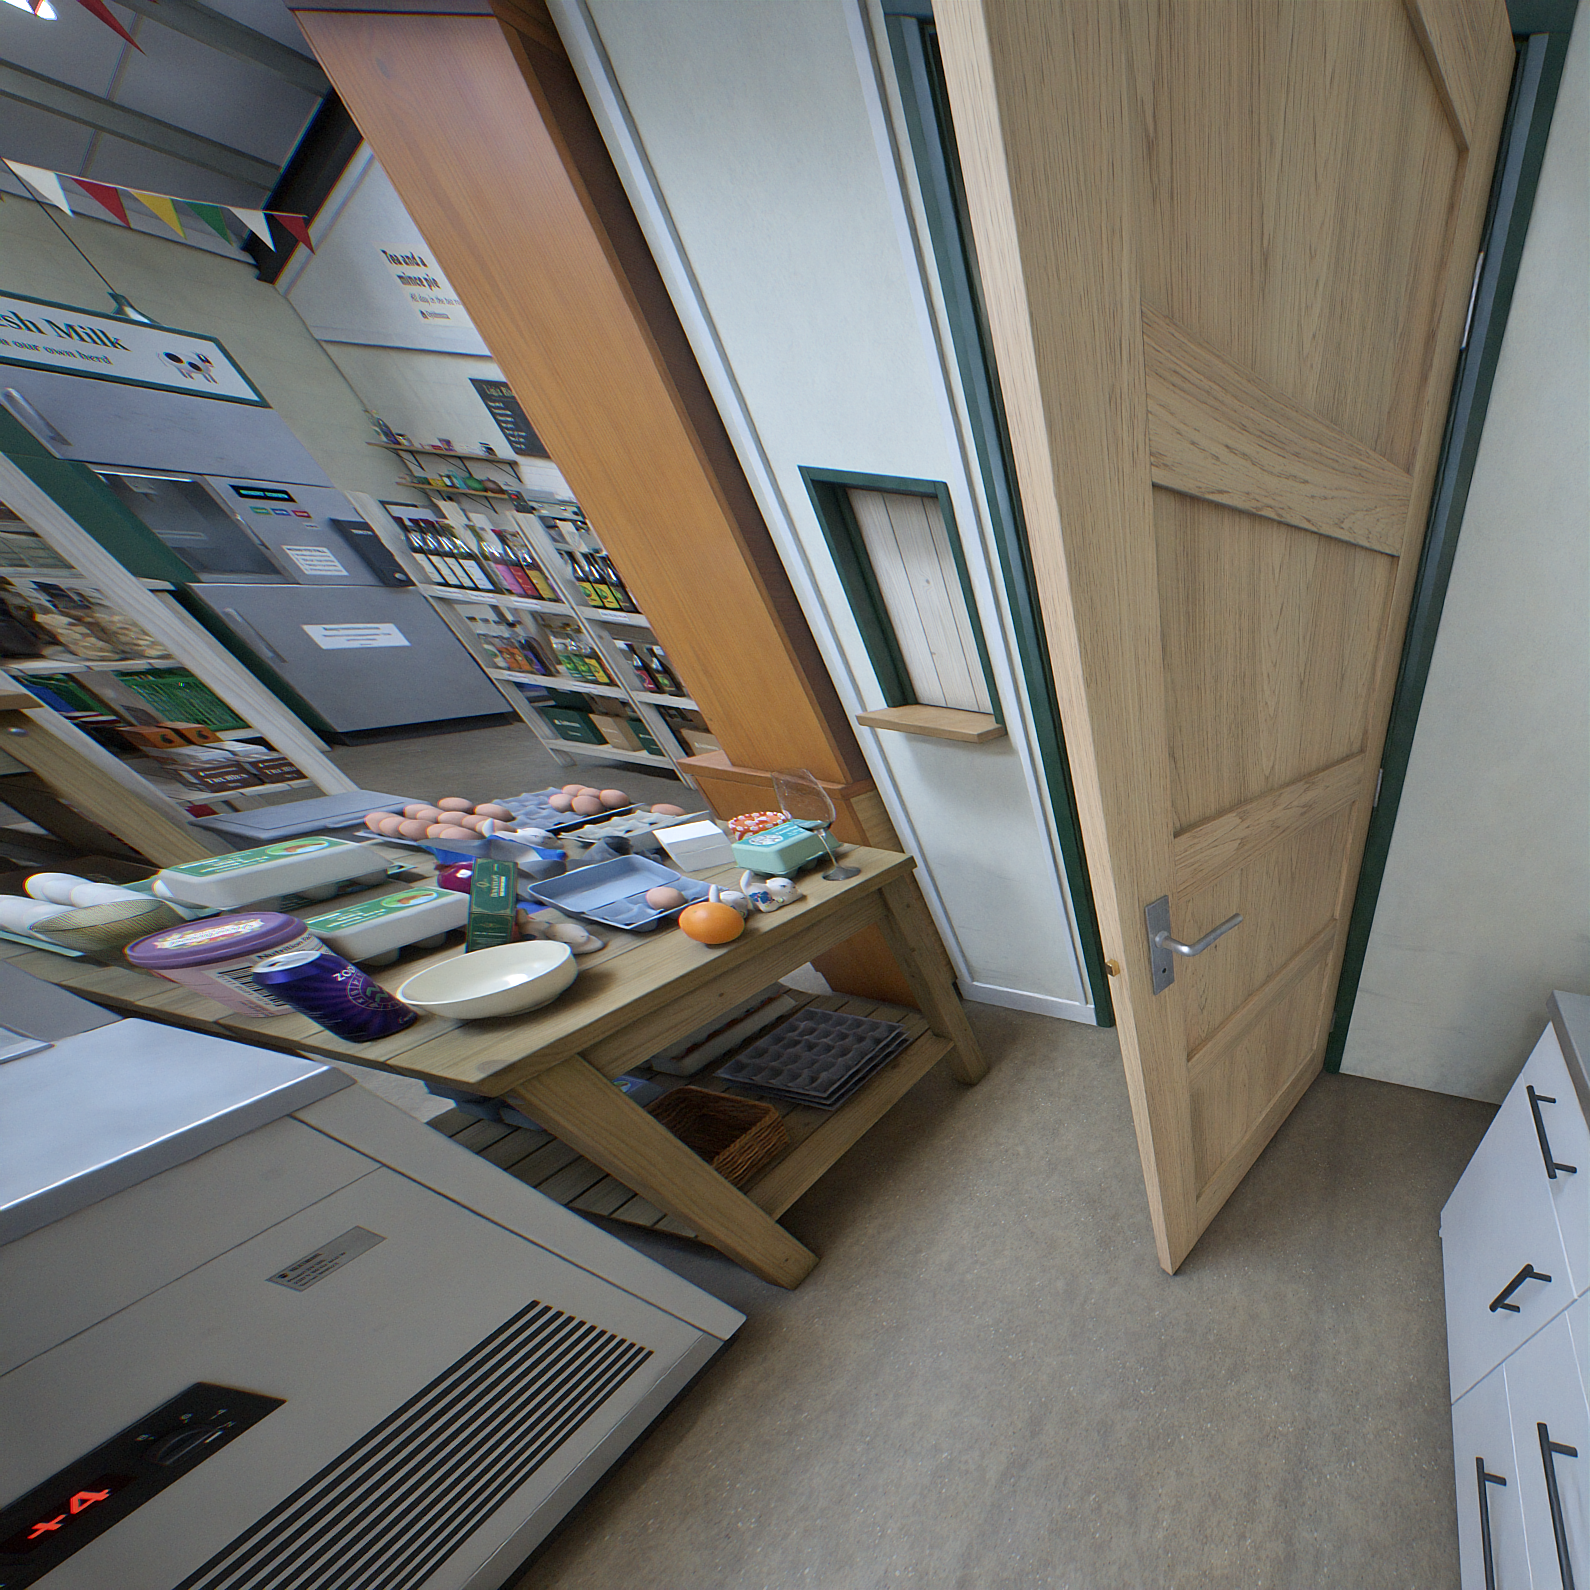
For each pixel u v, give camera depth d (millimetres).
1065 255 321
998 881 1591
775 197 817
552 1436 776
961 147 289
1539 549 907
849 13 694
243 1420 535
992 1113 1570
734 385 964
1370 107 493
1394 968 1520
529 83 745
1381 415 695
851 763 1381
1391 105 514
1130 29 317
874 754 1379
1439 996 1553
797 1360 1061
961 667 1272
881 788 1461
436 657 3400
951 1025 1489
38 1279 437
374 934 765
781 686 1241
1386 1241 1375
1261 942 1002
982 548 1046
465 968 740
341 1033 664
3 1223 417
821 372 936
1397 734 1120
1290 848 956
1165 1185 1005
